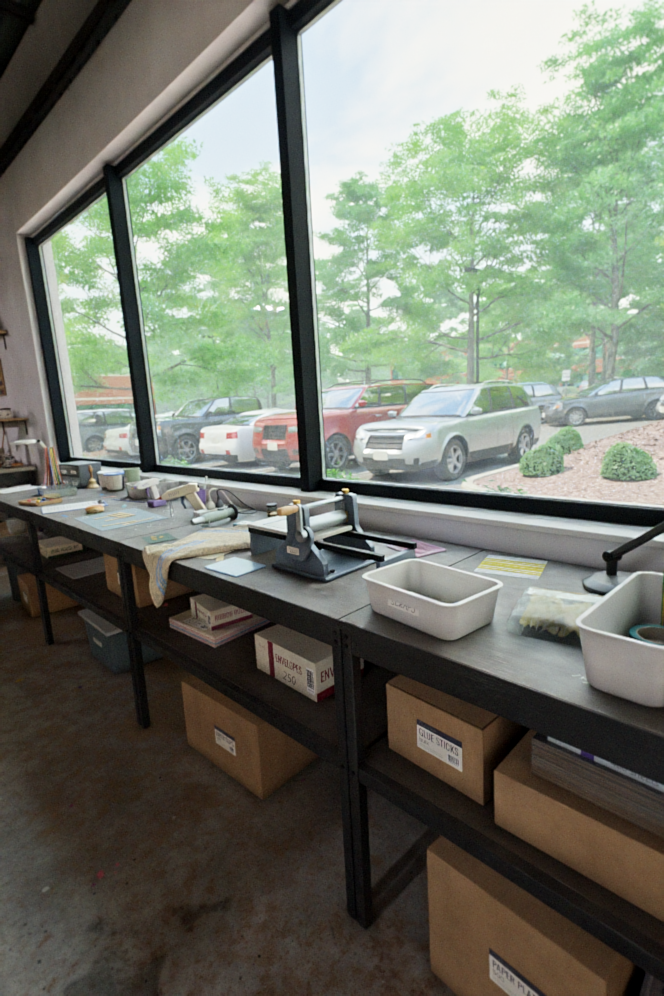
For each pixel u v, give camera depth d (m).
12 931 1.343
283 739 1.758
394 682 1.235
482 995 1.085
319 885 1.405
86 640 3.017
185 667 1.772
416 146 27.129
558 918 0.979
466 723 1.076
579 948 0.928
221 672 1.677
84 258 16.698
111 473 3.332
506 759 1.040
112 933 1.317
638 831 0.863
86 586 2.617
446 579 1.209
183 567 1.645
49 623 2.973
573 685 0.850
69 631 3.159
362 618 1.154
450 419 8.941
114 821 1.667
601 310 20.976
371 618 1.152
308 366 2.244
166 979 1.205
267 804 1.694
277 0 2.002
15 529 4.977
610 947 0.837
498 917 1.020
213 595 1.555
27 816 1.715
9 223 4.344
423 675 1.016
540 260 25.058
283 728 1.402
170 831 1.612
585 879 0.911
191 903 1.378
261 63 2.219
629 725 0.747
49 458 3.527
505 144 25.129
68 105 3.229
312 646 1.561
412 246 27.003
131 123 2.763
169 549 1.762
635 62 20.583
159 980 1.205
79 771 1.909
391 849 1.502
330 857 1.487
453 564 1.501
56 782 1.861
